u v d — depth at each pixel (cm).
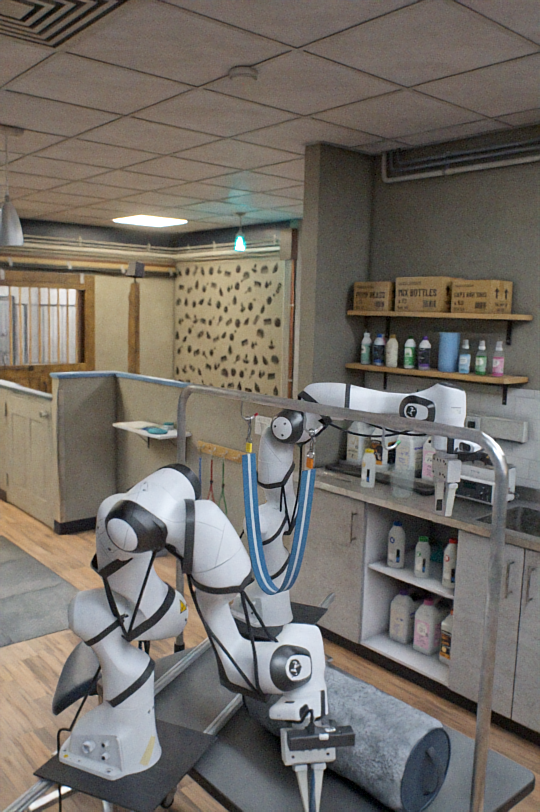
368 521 354.2
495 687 300.1
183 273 849.0
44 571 474.1
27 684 332.2
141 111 328.8
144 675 150.4
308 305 395.5
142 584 141.5
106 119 346.1
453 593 321.0
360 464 399.4
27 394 585.7
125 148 406.2
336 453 416.3
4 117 345.4
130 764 150.1
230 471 460.8
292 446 221.5
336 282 400.5
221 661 140.2
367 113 324.6
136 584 143.0
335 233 395.7
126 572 140.7
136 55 257.1
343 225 399.0
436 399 190.2
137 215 691.6
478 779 133.0
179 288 857.5
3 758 276.1
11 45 248.9
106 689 151.1
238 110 325.6
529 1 203.2
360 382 422.9
